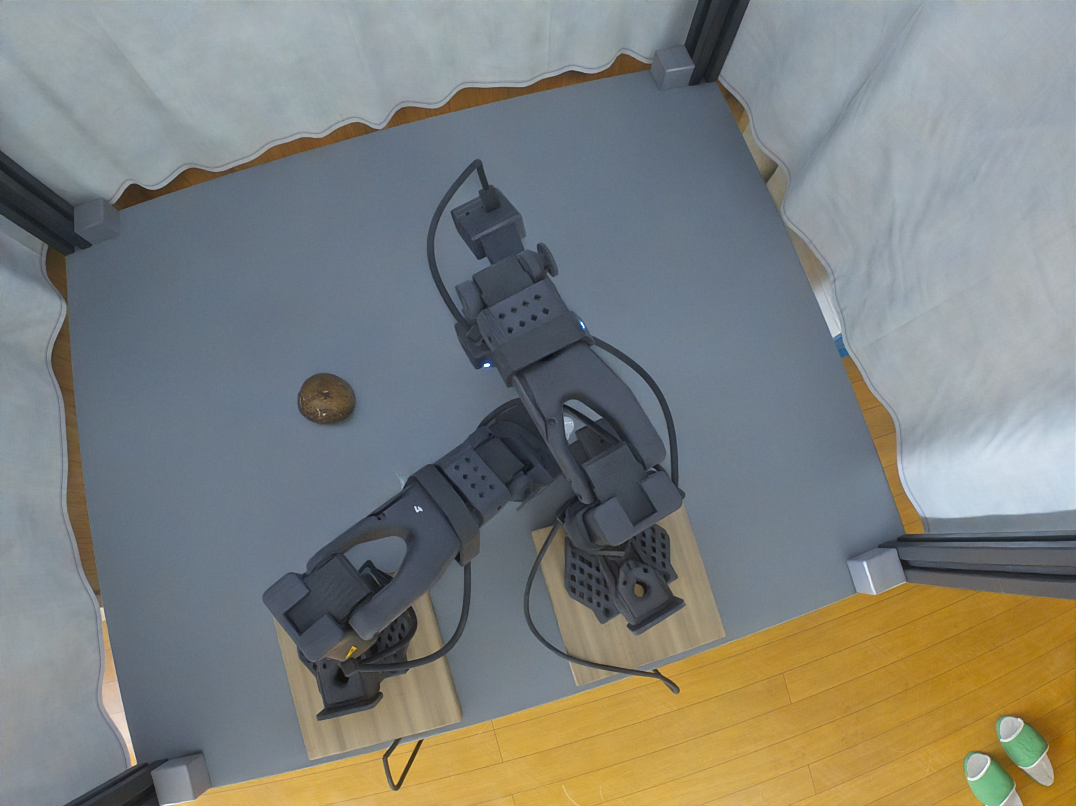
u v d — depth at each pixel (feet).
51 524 1.815
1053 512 1.371
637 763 4.084
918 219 1.593
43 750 1.442
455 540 1.230
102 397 2.016
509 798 4.020
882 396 2.016
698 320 2.105
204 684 1.808
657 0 2.044
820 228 2.065
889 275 1.775
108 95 1.741
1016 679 4.201
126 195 2.552
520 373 1.167
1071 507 1.308
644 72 2.346
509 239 1.408
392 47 1.976
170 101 1.816
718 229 2.187
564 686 1.829
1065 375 1.266
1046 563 1.207
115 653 1.820
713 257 2.161
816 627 4.308
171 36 1.591
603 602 1.781
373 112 2.169
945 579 1.600
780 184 3.775
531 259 1.200
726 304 2.120
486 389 2.039
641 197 2.212
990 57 1.172
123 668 1.810
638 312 2.108
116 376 2.034
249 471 1.966
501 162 2.238
